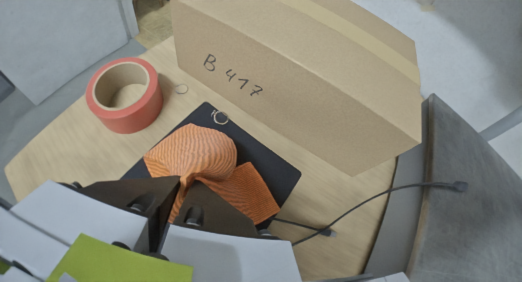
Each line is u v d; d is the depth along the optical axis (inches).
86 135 8.51
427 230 5.80
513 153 13.88
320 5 11.10
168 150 7.70
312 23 9.54
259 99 10.33
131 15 52.13
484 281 4.42
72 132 8.29
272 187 9.57
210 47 9.49
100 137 8.73
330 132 9.24
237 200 7.17
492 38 10.91
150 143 9.42
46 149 7.23
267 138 11.29
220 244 2.10
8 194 22.18
